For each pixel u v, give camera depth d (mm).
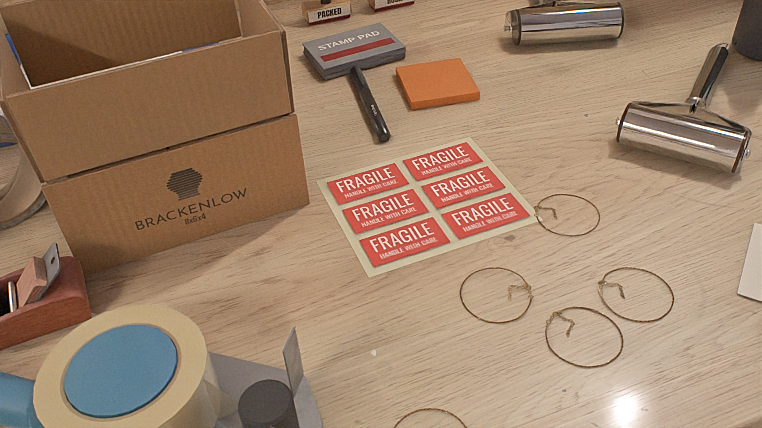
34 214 660
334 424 480
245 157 591
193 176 581
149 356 453
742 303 542
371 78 812
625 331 527
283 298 567
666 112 666
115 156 541
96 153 533
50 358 463
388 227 623
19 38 606
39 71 628
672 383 492
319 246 610
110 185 554
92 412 428
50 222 650
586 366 504
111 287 585
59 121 505
